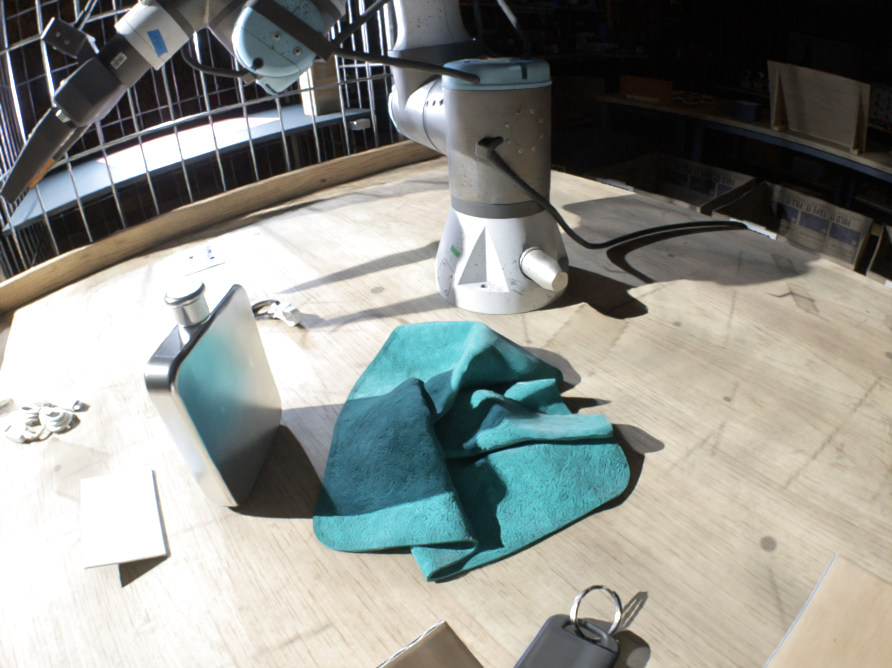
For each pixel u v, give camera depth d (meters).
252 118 1.016
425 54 0.421
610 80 4.358
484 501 0.262
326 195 0.760
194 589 0.218
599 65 4.374
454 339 0.359
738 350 0.357
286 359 0.393
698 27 6.270
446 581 0.224
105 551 0.220
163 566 0.228
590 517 0.249
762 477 0.252
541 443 0.275
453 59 0.426
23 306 0.534
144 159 0.646
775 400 0.304
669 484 0.260
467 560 0.231
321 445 0.310
